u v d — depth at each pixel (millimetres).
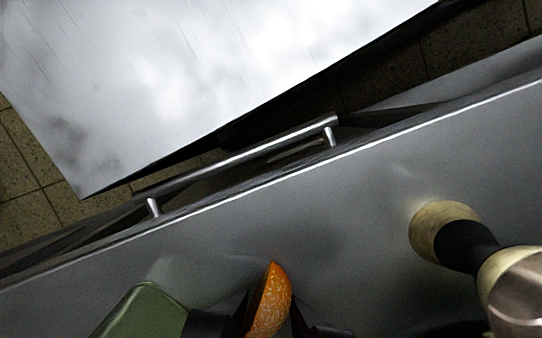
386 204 208
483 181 203
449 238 182
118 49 324
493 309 152
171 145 338
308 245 215
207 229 216
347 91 1064
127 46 323
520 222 206
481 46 1029
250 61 319
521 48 840
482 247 167
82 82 331
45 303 229
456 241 178
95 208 1173
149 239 219
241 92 325
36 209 1181
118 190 1158
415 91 865
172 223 217
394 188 206
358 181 206
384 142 201
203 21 316
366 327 222
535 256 153
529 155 199
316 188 208
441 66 1041
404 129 200
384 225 210
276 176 211
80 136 340
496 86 215
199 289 224
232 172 759
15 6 322
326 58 316
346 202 209
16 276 248
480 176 202
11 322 232
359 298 219
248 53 318
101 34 322
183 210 230
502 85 210
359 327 223
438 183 204
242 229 215
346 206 209
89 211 1175
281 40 315
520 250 135
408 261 213
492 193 204
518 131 197
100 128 338
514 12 1012
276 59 318
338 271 217
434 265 213
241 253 218
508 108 195
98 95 332
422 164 203
